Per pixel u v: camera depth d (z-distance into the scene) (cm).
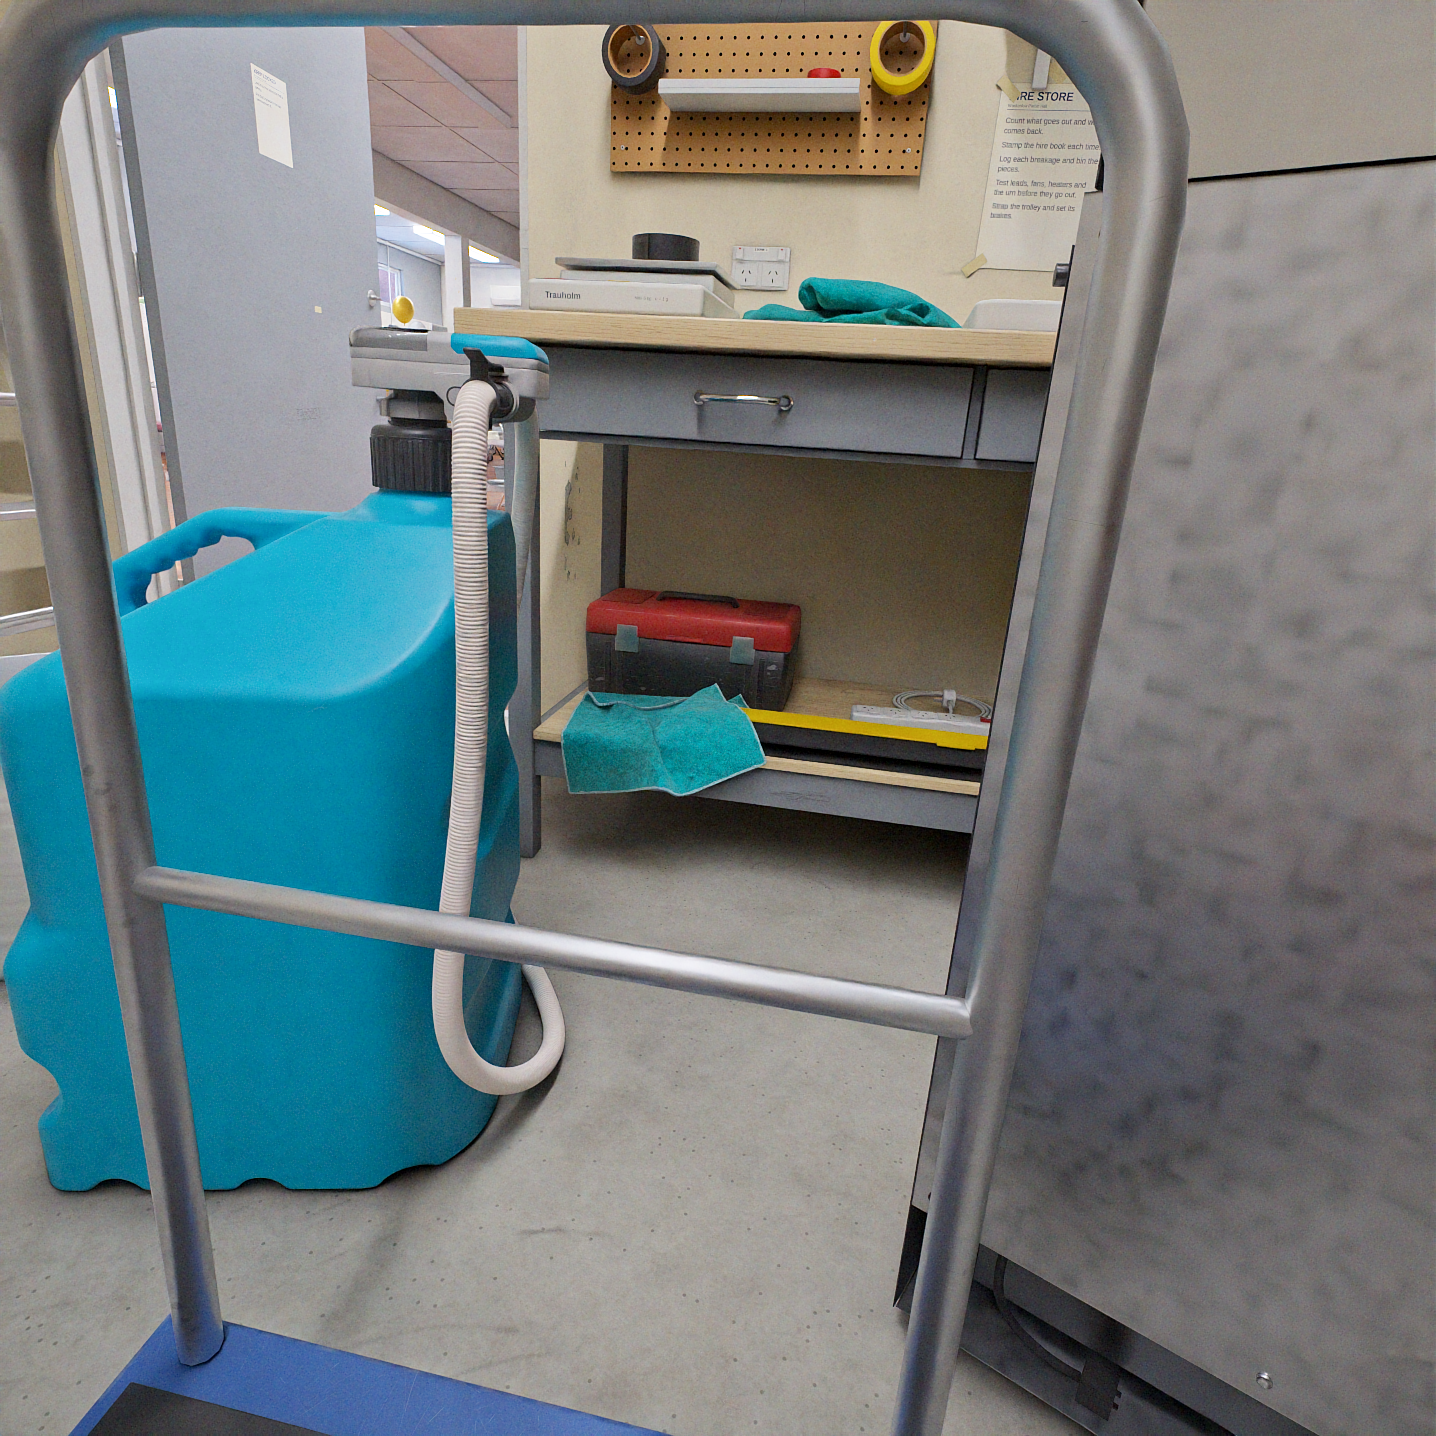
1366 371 46.2
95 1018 81.9
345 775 75.9
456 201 1135.4
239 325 248.1
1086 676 33.5
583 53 172.0
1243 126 46.9
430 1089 89.8
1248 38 46.0
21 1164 91.8
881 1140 101.5
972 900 66.2
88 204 204.3
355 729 74.9
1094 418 30.7
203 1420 53.0
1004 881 36.4
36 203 36.6
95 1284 80.1
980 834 64.6
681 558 198.5
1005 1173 70.0
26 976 80.2
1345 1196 56.0
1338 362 46.8
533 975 120.5
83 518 40.3
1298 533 49.5
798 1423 72.4
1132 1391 74.3
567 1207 90.5
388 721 75.9
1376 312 45.5
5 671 134.9
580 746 150.5
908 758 142.7
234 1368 56.2
